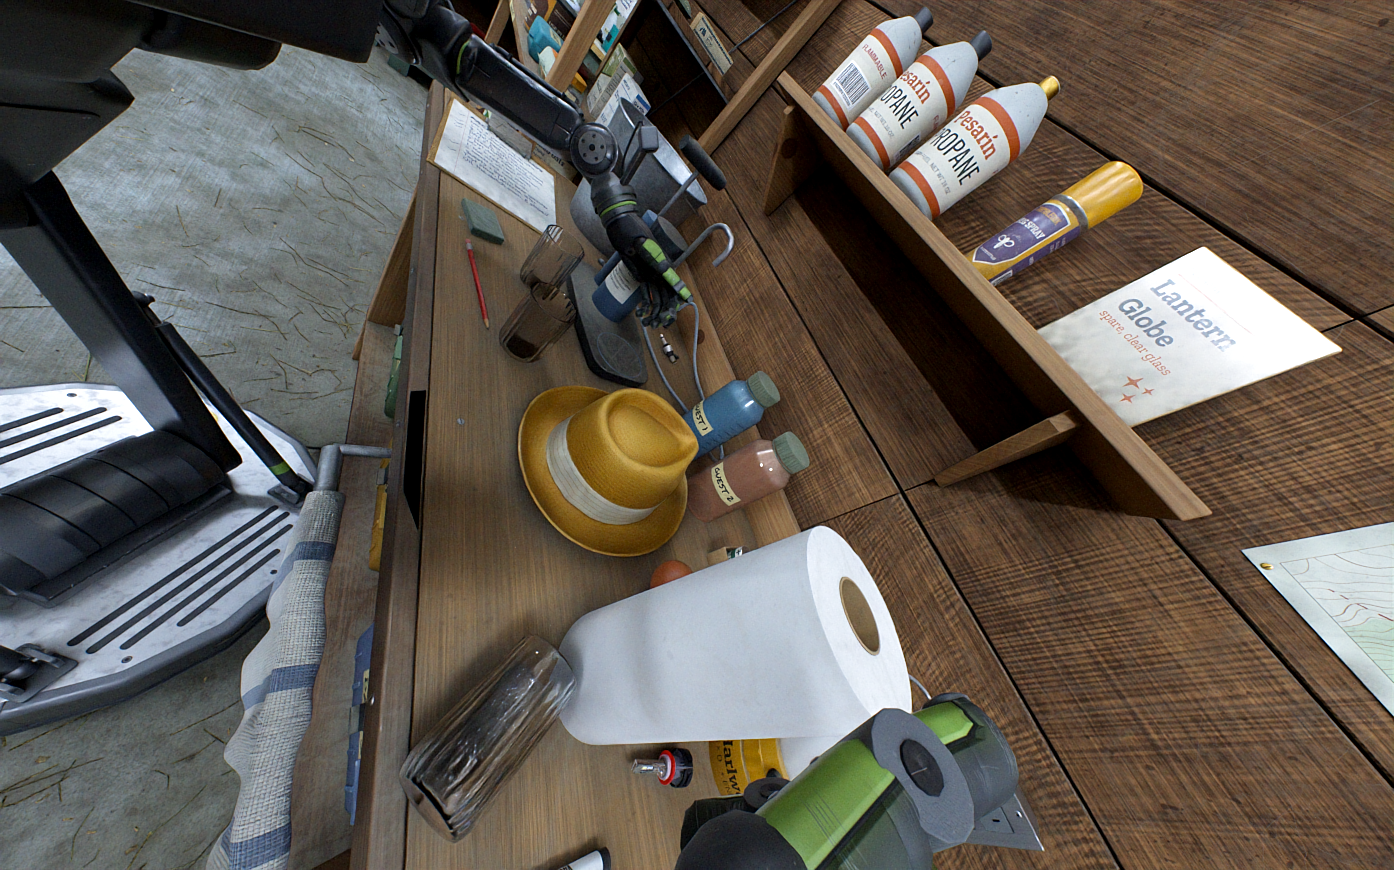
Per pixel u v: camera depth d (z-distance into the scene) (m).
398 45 0.449
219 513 0.640
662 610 0.276
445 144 0.620
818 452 0.678
